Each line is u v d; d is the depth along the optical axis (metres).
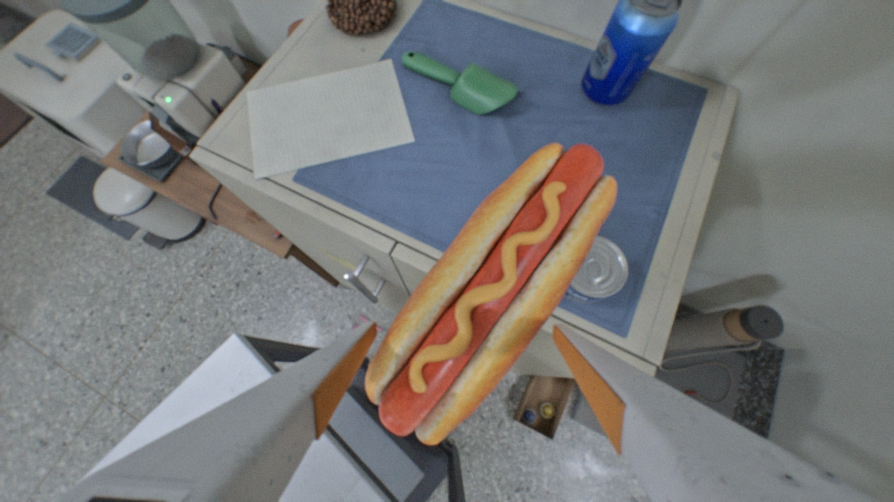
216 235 1.262
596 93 0.427
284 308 1.166
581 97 0.453
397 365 0.137
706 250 0.771
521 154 0.426
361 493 0.360
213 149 0.444
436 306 0.140
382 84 0.469
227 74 0.858
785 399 0.914
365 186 0.418
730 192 0.605
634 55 0.367
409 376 0.131
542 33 0.492
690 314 1.067
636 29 0.345
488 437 1.021
